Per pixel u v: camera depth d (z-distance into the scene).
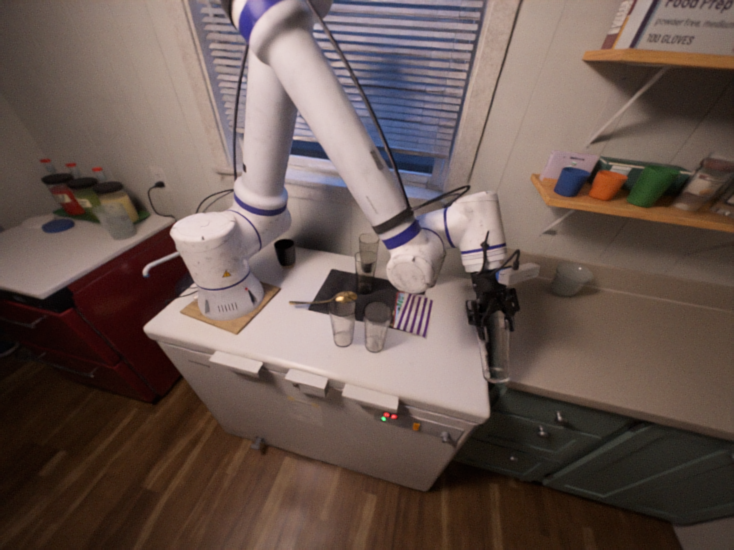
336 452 1.144
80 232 1.179
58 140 1.249
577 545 1.138
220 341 0.796
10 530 1.069
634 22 0.535
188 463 1.273
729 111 0.698
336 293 0.977
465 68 0.787
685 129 0.739
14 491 1.159
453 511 1.198
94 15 0.893
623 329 0.910
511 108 0.796
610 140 0.791
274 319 0.873
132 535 1.079
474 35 0.749
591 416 0.795
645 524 1.205
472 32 0.778
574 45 0.688
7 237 1.119
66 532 1.074
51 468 1.227
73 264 1.016
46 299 0.914
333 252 1.293
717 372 0.800
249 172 0.734
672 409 0.702
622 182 0.701
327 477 1.265
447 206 0.658
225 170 1.116
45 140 1.270
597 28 0.661
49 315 0.974
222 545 1.073
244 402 1.020
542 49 0.705
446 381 0.743
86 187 1.169
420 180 1.080
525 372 0.759
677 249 0.935
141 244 1.191
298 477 1.258
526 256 1.060
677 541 1.168
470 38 0.746
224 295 0.802
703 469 0.833
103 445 1.307
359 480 1.264
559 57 0.707
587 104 0.753
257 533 1.106
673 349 0.857
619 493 1.063
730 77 0.662
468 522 1.173
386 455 1.029
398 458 1.020
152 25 0.875
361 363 0.769
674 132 0.748
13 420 1.366
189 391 1.533
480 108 0.803
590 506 1.242
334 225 1.195
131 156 1.212
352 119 0.458
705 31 0.504
